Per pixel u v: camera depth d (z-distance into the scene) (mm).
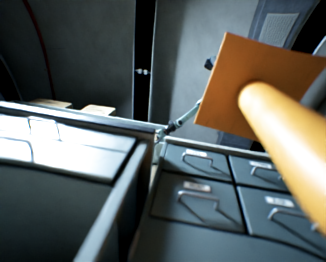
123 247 658
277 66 564
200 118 688
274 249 417
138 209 845
